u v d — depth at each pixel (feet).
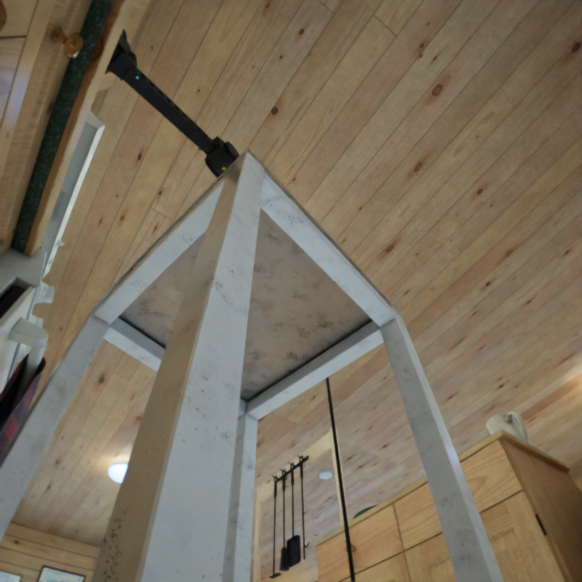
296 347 2.578
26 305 2.247
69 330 8.279
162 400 0.651
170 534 0.457
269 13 5.058
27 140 1.810
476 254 7.520
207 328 0.765
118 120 5.800
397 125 6.025
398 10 5.077
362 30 5.221
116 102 5.642
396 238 7.248
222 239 1.056
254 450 2.630
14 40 1.234
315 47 5.335
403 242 7.305
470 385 9.903
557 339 9.045
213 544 0.495
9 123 1.525
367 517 4.248
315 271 2.226
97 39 1.700
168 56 5.315
